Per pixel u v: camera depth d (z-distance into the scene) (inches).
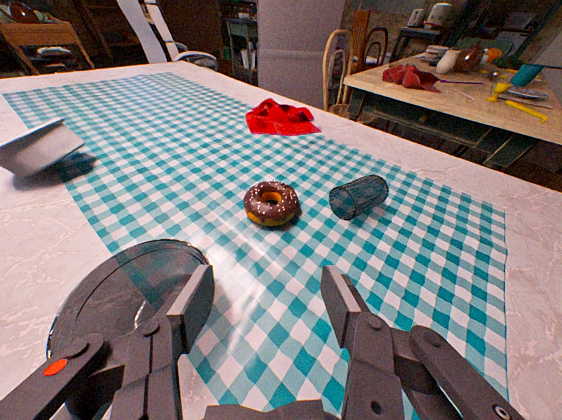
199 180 15.69
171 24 119.64
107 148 17.89
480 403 1.98
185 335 3.02
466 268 11.85
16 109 22.04
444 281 11.14
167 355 2.27
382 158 20.25
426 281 11.06
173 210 13.34
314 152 20.09
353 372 2.01
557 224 15.11
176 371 2.78
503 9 201.69
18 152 12.39
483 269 11.89
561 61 81.81
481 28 167.20
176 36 124.43
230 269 10.70
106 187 14.55
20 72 111.40
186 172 16.29
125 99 26.25
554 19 90.60
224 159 18.12
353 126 25.38
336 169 17.91
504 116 27.26
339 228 13.31
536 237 14.04
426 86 35.92
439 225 14.00
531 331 9.70
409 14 119.27
